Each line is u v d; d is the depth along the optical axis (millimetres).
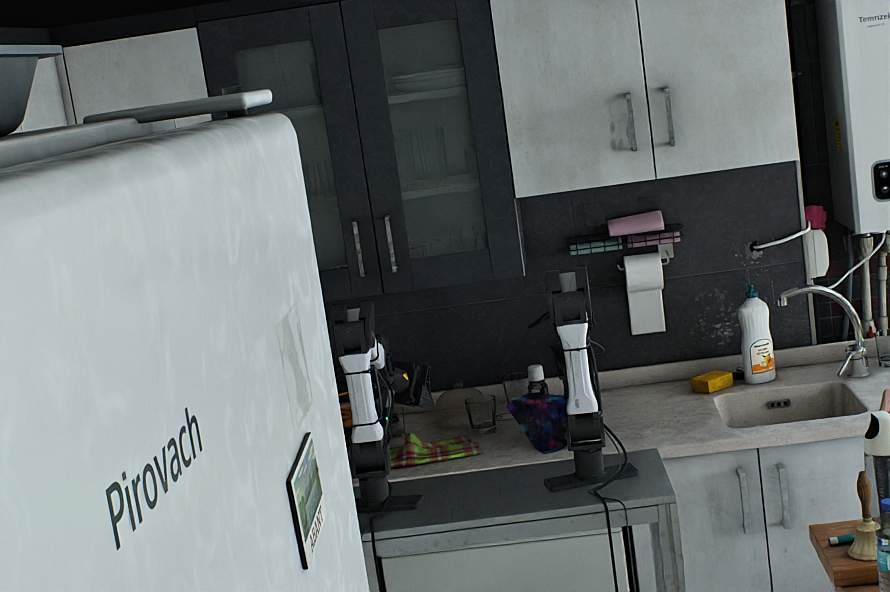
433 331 3775
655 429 3312
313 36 3323
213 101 686
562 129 3325
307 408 682
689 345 3733
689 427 3288
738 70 3269
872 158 3583
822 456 3162
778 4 3234
